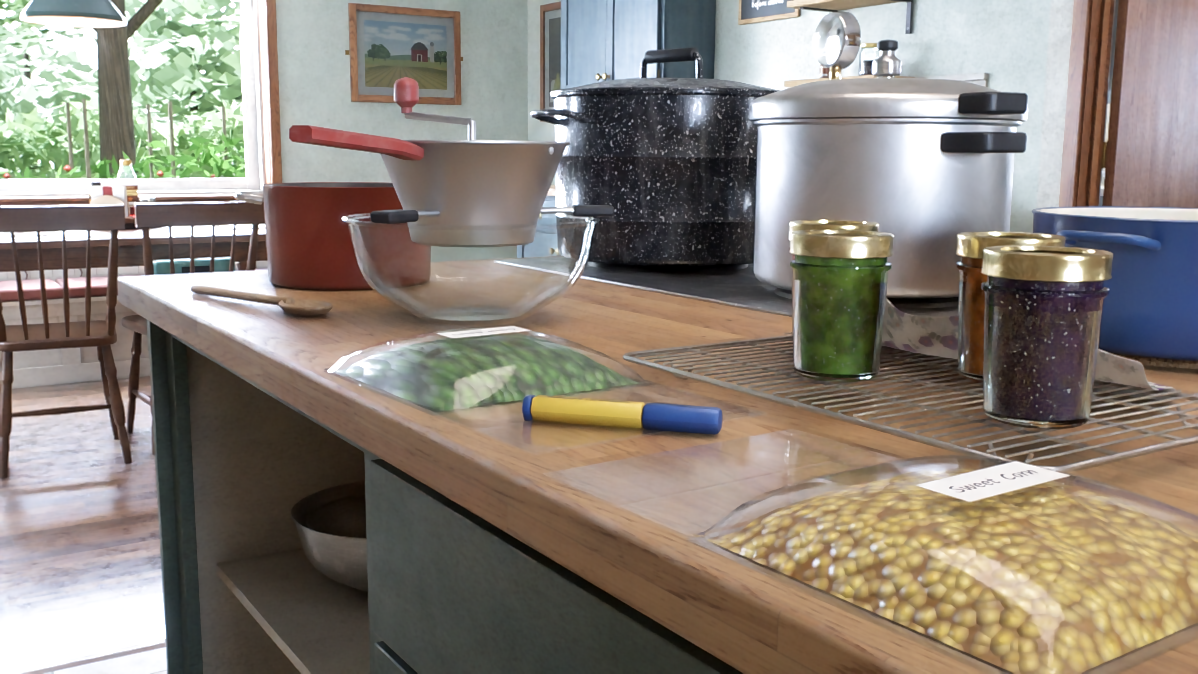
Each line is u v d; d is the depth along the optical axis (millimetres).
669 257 1613
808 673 437
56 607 2738
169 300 1339
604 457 667
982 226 1284
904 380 817
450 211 1128
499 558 718
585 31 5756
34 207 3678
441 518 788
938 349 884
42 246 4102
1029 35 3961
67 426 4516
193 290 1396
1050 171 3935
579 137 1645
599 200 1633
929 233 1260
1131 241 914
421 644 837
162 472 1603
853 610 446
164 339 1579
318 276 1438
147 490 3681
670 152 1586
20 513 3439
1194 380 912
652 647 580
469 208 1125
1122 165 3905
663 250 1611
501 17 6756
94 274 5720
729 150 1601
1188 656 408
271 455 1668
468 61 6681
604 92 1595
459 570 770
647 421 722
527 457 666
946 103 1227
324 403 886
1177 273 930
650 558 522
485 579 737
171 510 1617
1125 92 3853
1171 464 663
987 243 780
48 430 4450
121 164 4860
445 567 789
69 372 5324
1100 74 3810
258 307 1287
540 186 1158
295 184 1587
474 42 6685
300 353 999
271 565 1639
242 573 1607
